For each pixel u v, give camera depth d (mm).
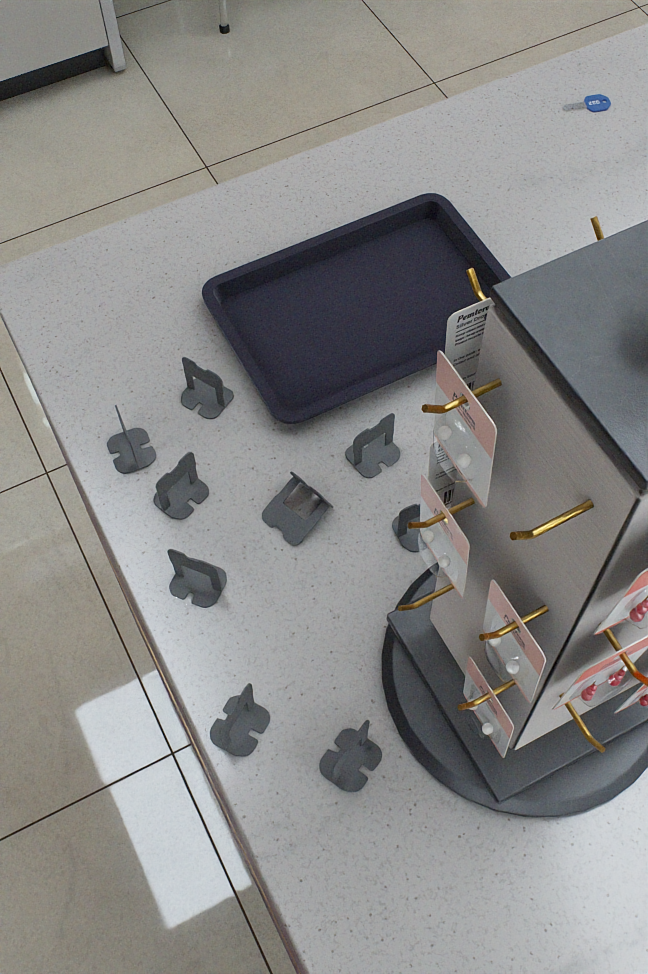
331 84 2497
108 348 943
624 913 695
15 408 2032
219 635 800
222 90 2493
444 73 2511
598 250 452
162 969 1520
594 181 1040
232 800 737
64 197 2320
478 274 978
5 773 1670
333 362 928
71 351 942
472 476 512
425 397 910
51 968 1523
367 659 788
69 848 1609
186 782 1658
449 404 467
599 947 684
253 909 1560
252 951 1530
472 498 567
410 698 757
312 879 709
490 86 1114
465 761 733
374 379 896
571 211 1020
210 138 2409
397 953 684
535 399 448
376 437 859
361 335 943
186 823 1625
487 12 2626
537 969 678
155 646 799
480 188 1038
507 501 524
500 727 640
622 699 734
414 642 758
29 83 2485
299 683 780
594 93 1106
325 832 724
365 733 737
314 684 779
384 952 685
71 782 1661
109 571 1849
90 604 1817
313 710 769
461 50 2553
